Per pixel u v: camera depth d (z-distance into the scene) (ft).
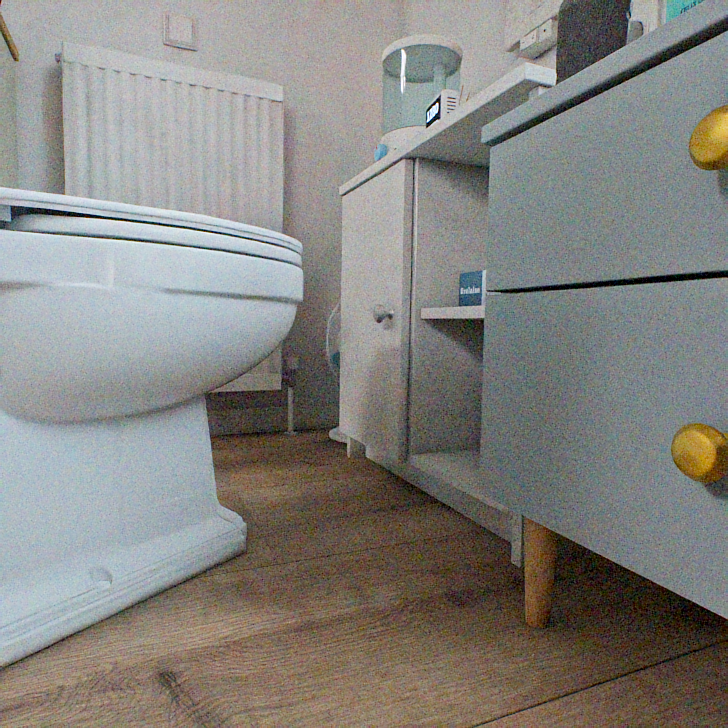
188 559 2.067
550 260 1.465
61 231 1.548
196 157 4.203
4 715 1.335
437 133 2.593
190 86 4.154
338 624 1.765
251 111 4.339
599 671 1.545
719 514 1.045
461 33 4.243
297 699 1.409
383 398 3.252
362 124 5.061
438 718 1.349
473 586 2.039
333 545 2.396
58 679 1.472
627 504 1.243
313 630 1.728
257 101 4.351
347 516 2.762
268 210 4.453
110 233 1.588
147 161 4.075
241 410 4.767
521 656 1.609
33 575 1.663
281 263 2.087
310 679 1.489
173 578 1.988
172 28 4.314
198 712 1.356
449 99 2.850
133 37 4.241
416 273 2.997
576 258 1.378
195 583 2.027
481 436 1.774
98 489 1.844
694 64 1.080
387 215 3.165
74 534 1.773
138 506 1.967
